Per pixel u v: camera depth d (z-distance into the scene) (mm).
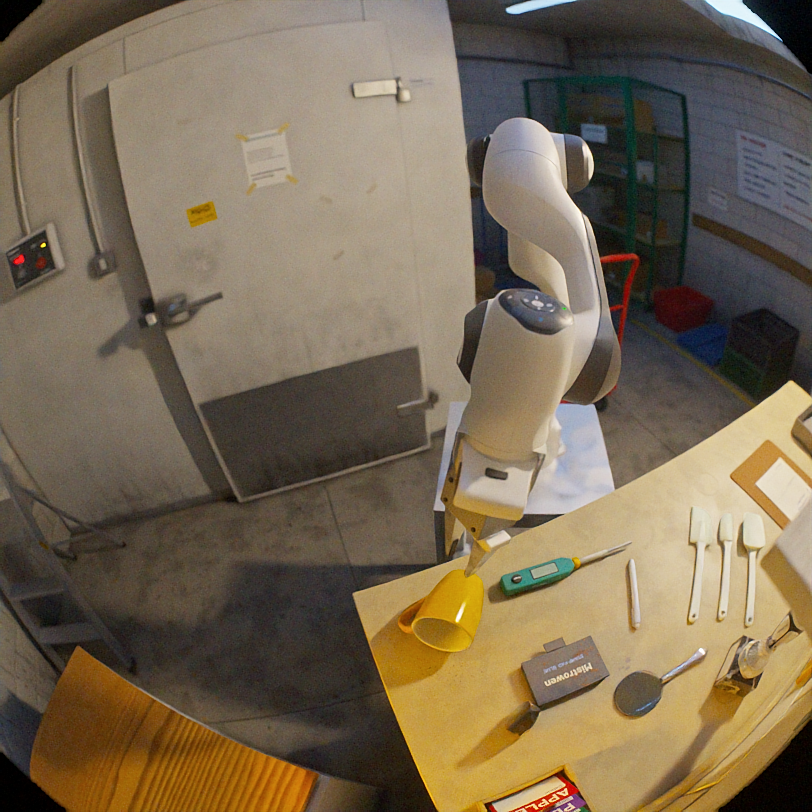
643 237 3079
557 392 368
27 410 1500
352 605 1567
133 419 1729
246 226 1413
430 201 1648
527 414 370
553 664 502
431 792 375
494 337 362
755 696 324
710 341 2783
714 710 350
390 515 1930
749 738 221
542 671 497
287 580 1685
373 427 2056
